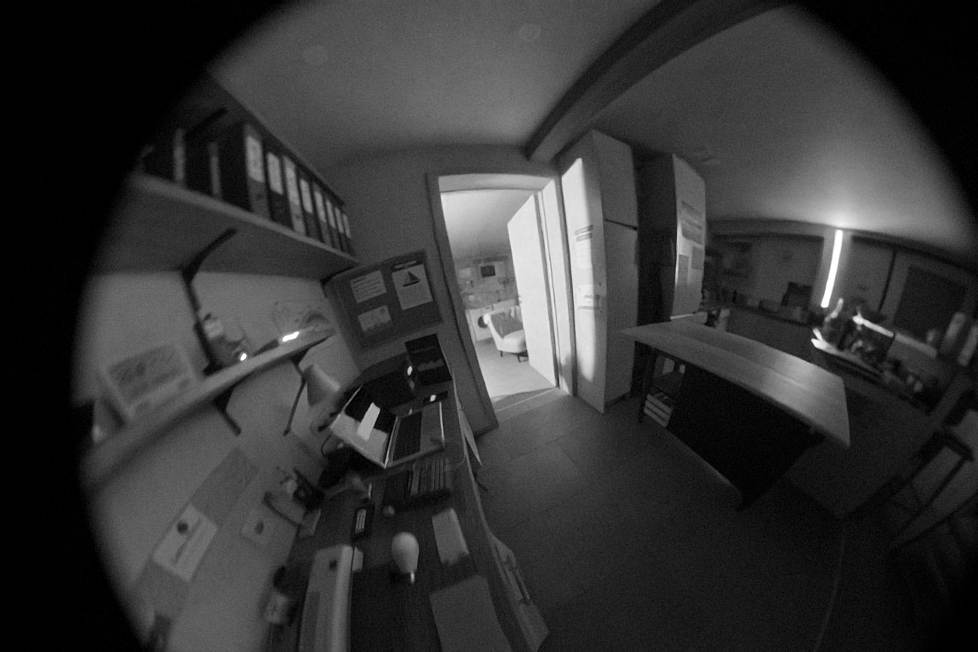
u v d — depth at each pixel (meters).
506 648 0.153
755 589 0.367
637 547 0.757
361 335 0.910
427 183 0.676
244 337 0.203
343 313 0.791
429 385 1.002
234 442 0.160
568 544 0.842
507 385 2.431
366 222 0.634
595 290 1.223
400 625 0.163
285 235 0.204
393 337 1.021
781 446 0.481
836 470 0.388
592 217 0.930
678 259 1.082
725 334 0.866
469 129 0.501
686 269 1.172
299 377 0.471
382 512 0.365
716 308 1.707
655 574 0.620
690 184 0.790
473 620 0.188
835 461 0.400
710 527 0.715
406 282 0.918
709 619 0.365
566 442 1.489
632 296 1.254
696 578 0.538
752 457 0.627
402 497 0.375
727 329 2.197
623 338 1.404
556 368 2.117
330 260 0.508
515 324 3.272
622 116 0.437
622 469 1.192
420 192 0.690
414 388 0.893
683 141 0.511
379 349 1.018
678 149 0.602
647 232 1.160
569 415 1.769
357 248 0.681
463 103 0.320
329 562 0.187
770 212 0.893
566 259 1.310
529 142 0.691
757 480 0.599
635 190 0.839
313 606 0.108
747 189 0.733
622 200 0.850
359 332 0.896
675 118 0.354
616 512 0.950
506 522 0.987
